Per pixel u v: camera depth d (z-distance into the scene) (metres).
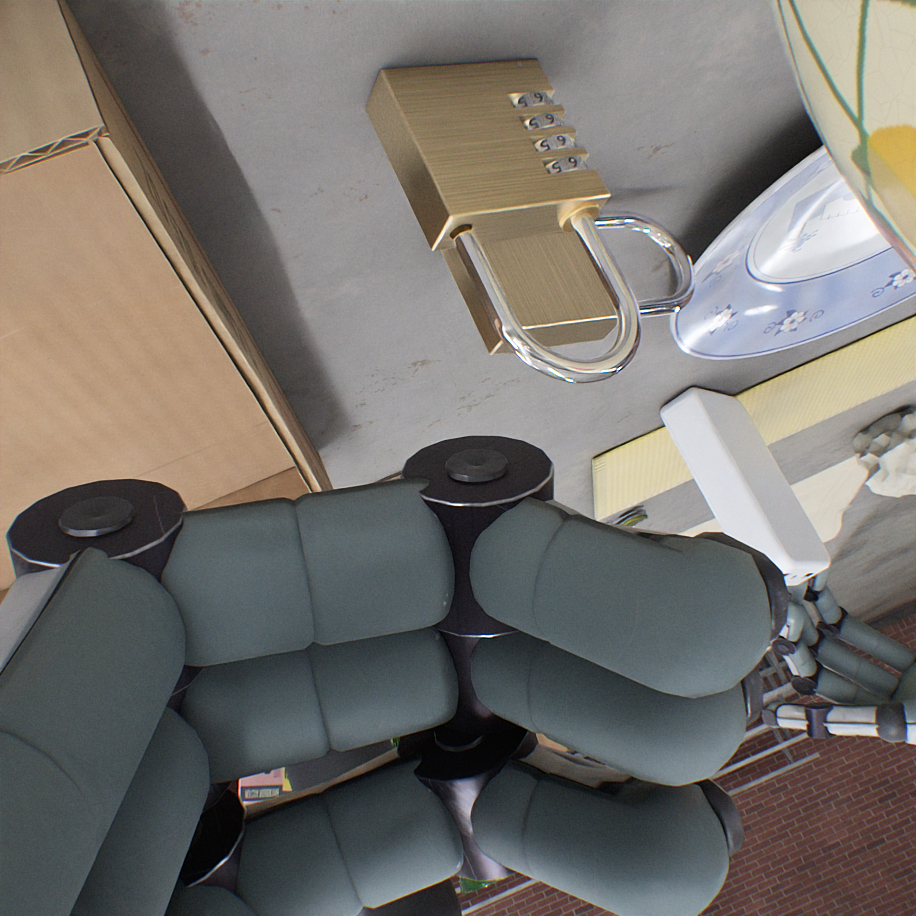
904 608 12.716
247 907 0.121
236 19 0.287
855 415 0.896
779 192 0.446
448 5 0.312
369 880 0.124
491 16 0.323
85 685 0.089
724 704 0.109
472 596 0.112
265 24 0.292
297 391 0.481
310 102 0.325
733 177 0.466
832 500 1.169
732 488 0.651
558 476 0.731
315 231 0.383
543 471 0.112
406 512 0.109
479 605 0.112
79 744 0.085
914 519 7.228
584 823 0.116
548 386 0.588
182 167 0.328
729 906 12.080
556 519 0.106
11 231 0.317
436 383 0.530
